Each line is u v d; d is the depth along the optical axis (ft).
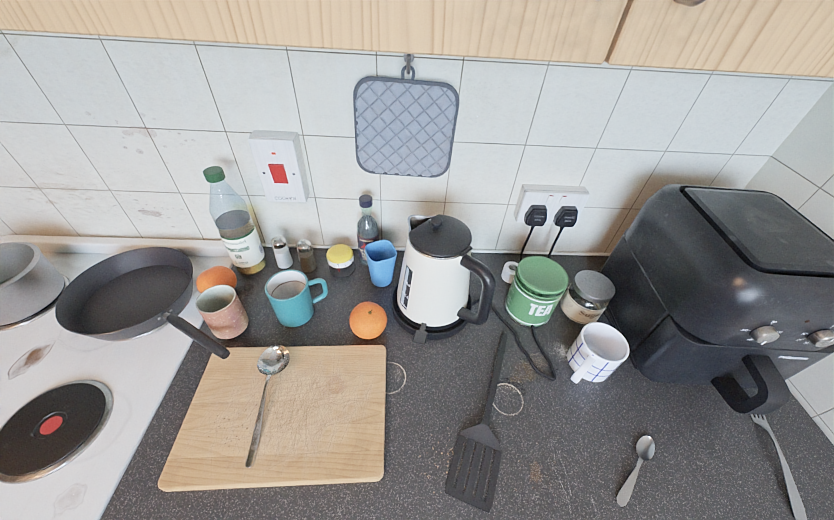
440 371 2.184
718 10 0.932
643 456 1.878
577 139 2.309
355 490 1.705
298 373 2.061
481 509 1.674
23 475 1.688
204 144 2.285
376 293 2.610
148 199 2.583
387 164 2.265
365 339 2.319
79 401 1.942
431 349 2.293
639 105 2.157
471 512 1.667
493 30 0.955
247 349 2.155
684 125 2.254
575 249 3.035
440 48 0.984
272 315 2.415
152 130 2.212
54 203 2.589
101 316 2.325
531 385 2.150
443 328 2.332
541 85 2.062
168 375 2.107
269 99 2.090
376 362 2.140
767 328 1.657
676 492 1.776
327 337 2.314
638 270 2.232
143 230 2.793
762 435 2.009
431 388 2.101
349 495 1.689
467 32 0.957
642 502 1.736
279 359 2.103
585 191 2.517
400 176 2.484
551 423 1.991
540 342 2.379
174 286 2.542
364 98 1.980
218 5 0.904
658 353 2.005
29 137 2.230
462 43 0.976
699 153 2.399
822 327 1.664
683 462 1.881
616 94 2.107
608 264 2.582
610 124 2.240
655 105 2.159
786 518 1.722
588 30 0.959
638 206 2.714
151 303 2.423
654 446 1.911
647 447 1.920
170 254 2.643
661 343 1.982
